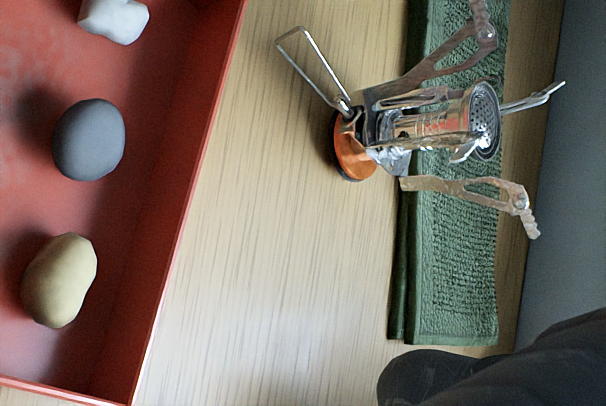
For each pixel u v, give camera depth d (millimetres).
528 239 526
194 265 259
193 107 229
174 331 254
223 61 225
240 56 268
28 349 206
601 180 498
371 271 356
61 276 195
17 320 202
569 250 505
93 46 214
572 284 499
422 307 380
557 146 524
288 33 261
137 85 228
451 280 410
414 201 365
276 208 293
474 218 427
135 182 231
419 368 118
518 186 281
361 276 349
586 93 516
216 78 225
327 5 308
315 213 314
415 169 362
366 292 354
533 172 522
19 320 202
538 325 511
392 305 373
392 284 373
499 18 425
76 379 220
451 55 385
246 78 272
